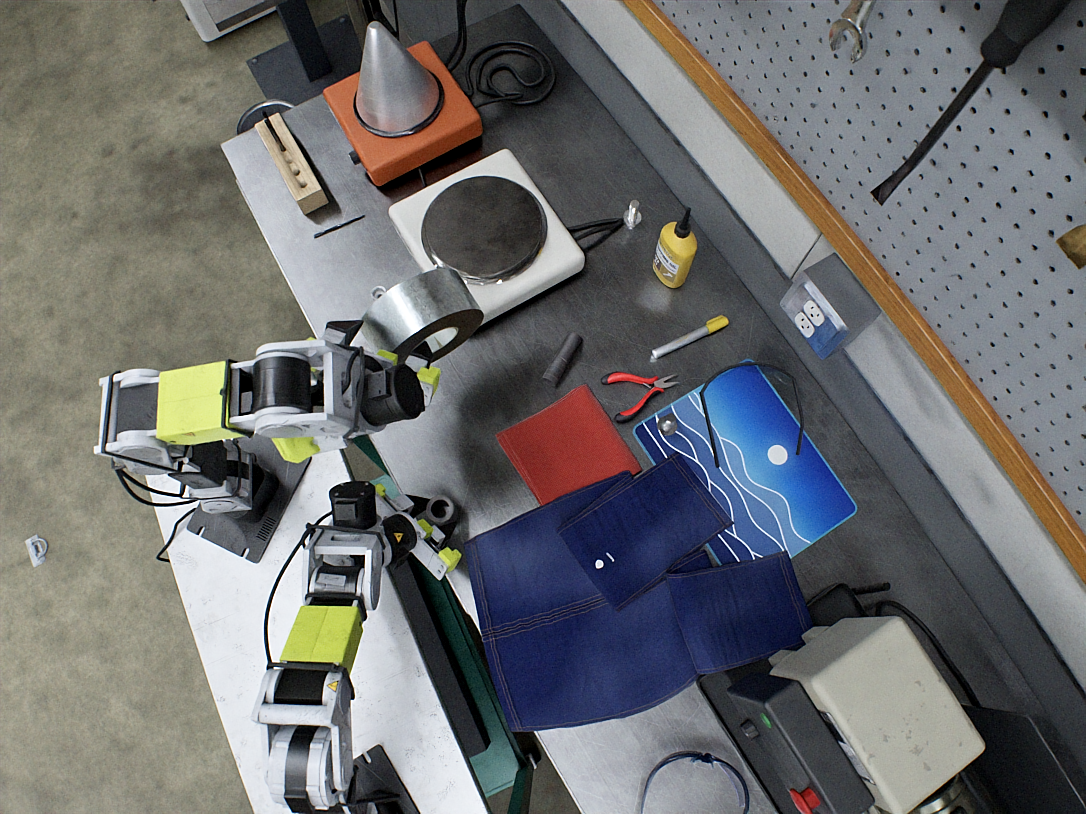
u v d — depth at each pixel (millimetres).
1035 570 844
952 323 741
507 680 979
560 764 950
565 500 1051
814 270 897
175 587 1894
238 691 955
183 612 1873
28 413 2049
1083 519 695
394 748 934
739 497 1059
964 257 677
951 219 667
